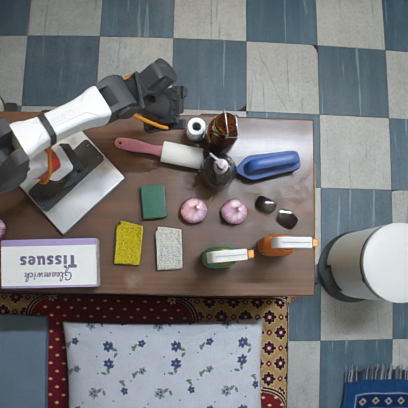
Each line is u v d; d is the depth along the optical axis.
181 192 1.400
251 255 1.169
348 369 2.114
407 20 2.307
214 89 2.214
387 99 2.256
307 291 1.390
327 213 2.182
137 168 1.400
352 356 2.121
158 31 2.229
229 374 1.567
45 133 0.962
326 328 2.128
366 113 2.242
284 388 1.691
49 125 0.963
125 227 1.366
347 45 2.273
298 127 1.439
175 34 2.232
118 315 1.677
